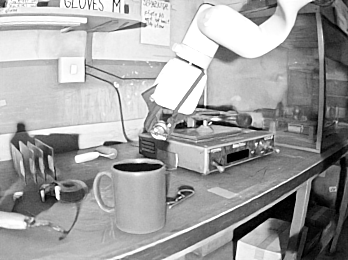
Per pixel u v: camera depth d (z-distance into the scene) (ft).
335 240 4.804
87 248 1.198
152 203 1.349
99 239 1.289
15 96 2.654
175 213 1.606
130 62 3.555
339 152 3.168
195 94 2.078
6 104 2.596
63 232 1.227
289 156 2.879
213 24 1.606
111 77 3.408
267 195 1.929
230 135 2.733
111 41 3.328
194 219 1.528
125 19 2.628
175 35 3.976
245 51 1.773
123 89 3.546
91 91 3.258
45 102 2.900
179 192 1.890
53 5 2.396
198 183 2.119
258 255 3.522
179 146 2.450
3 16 1.883
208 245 4.483
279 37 1.649
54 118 2.997
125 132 3.629
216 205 1.711
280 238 3.707
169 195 1.882
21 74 2.662
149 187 1.327
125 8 3.374
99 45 3.231
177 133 2.650
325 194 5.841
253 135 2.786
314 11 2.751
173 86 1.983
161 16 3.744
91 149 3.231
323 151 3.066
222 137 2.655
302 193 2.770
